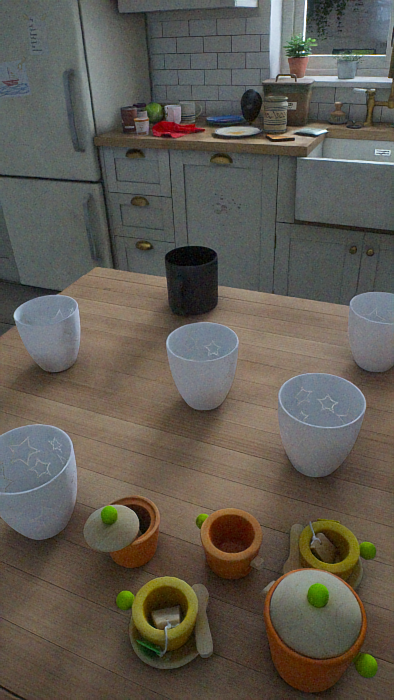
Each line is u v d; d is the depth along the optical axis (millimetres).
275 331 800
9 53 2181
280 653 339
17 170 2508
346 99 2328
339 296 2241
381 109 2292
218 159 2096
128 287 952
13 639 409
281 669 360
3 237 2879
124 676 383
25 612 429
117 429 622
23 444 505
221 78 2501
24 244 2758
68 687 377
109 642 405
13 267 2965
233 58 2428
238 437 602
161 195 2321
